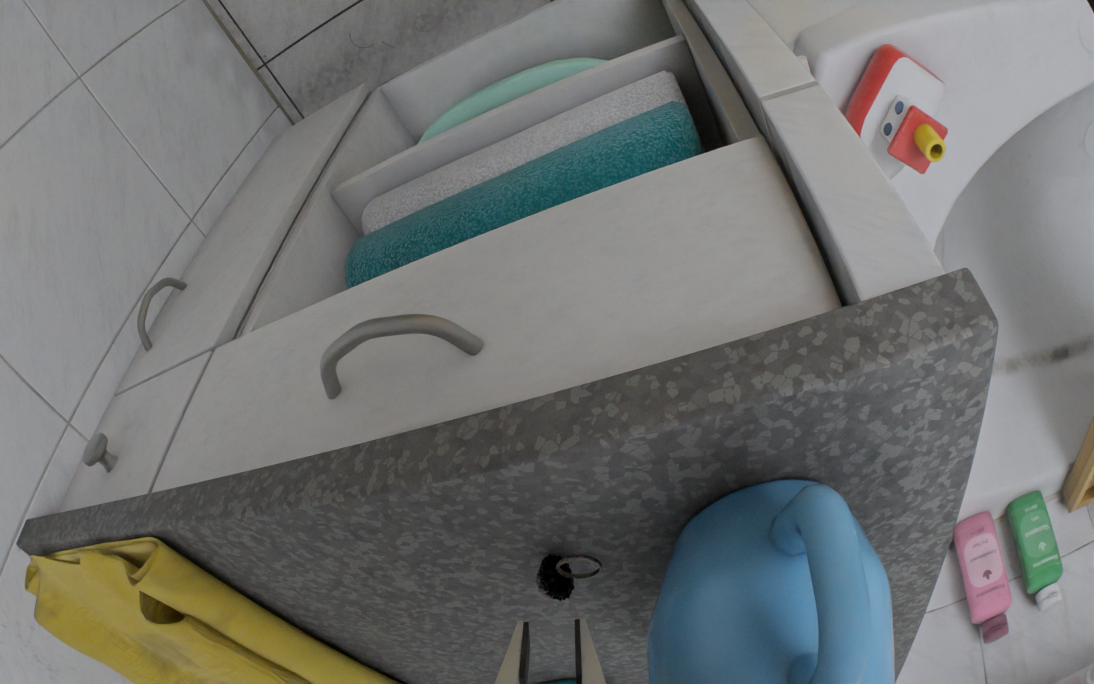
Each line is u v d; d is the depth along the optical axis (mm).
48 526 417
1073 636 460
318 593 343
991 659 538
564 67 621
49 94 569
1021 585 567
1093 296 627
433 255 409
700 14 448
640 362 260
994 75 280
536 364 292
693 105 561
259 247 612
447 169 614
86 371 572
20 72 528
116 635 454
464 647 377
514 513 247
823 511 140
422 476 243
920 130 274
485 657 388
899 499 217
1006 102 289
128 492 429
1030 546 552
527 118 600
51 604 423
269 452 359
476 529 260
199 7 839
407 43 894
